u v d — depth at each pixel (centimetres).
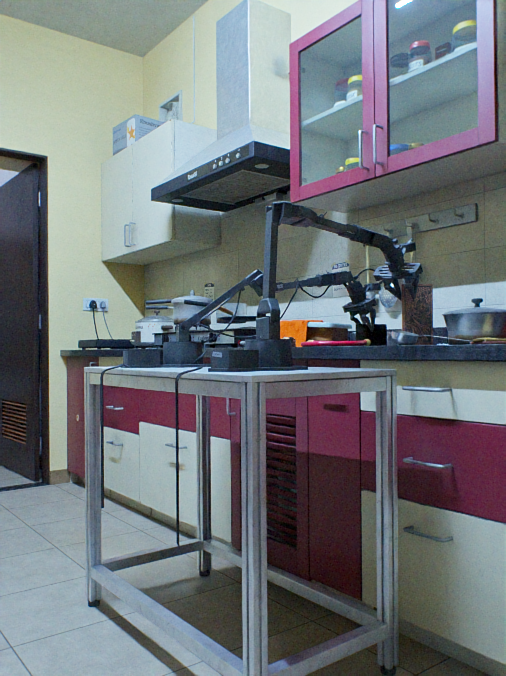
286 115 293.8
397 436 172.4
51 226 386.4
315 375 140.7
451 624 158.1
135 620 190.2
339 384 145.8
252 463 129.2
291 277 296.6
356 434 185.2
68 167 393.4
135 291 421.0
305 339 220.6
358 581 184.7
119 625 186.8
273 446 219.3
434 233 229.2
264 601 130.9
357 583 185.0
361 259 259.3
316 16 281.6
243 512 131.6
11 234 427.5
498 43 175.6
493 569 148.4
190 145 334.9
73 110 395.7
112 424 331.7
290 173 247.7
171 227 327.9
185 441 268.3
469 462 153.7
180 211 330.7
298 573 207.1
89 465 199.6
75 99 396.5
